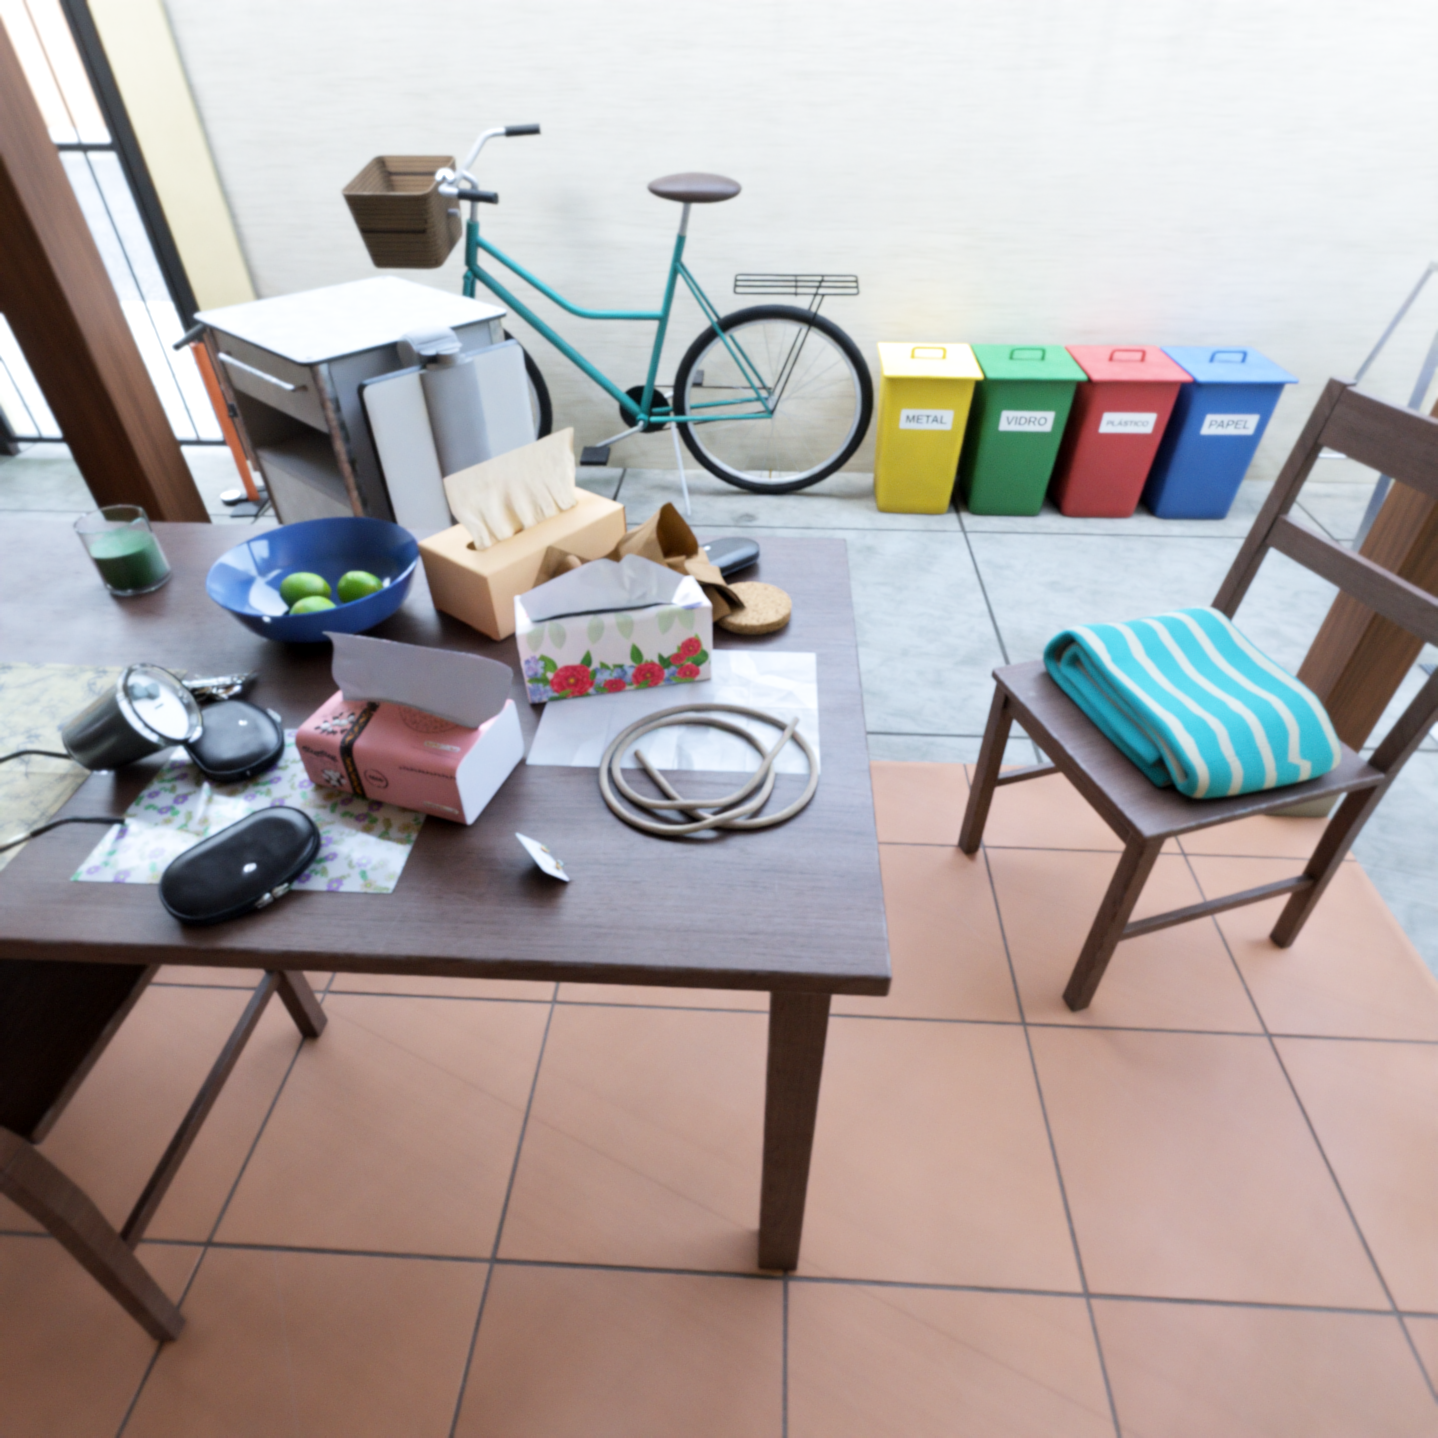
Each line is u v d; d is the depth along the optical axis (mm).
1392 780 1328
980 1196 1272
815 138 2584
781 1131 942
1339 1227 1239
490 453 1728
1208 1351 1125
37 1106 917
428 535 1263
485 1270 1199
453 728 809
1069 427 2875
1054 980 1553
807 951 707
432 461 1650
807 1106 904
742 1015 1500
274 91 2580
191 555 1219
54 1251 1218
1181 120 2511
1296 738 1268
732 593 1052
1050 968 1572
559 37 2464
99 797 847
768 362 2999
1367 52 2393
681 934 720
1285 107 2479
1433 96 2446
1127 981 1551
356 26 2472
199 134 2643
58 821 770
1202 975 1560
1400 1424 1067
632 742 903
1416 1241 1224
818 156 2612
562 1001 1523
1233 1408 1080
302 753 829
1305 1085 1401
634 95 2541
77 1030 985
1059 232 2706
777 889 757
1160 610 2500
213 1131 1348
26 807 835
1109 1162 1309
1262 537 1469
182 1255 1214
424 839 803
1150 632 1398
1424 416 1222
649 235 2770
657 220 2742
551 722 933
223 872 740
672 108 2556
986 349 2843
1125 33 2394
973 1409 1079
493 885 761
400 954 706
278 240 2836
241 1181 1291
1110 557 2739
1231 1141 1332
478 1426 1068
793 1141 955
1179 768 1253
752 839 802
